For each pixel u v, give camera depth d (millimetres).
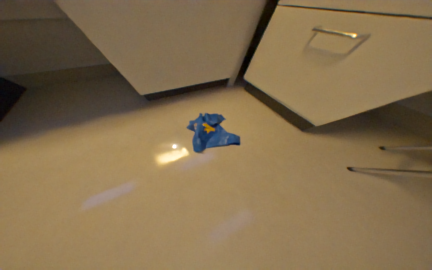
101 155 410
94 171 374
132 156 410
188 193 338
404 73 207
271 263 253
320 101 342
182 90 641
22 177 358
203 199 329
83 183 350
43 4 430
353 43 239
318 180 368
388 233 288
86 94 647
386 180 372
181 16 298
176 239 274
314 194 342
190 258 255
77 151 419
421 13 172
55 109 562
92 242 269
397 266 253
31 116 528
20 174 364
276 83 440
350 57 252
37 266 244
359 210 318
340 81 284
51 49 564
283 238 279
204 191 342
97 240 271
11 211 303
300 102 396
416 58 191
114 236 276
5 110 536
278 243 273
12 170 371
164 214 305
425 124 465
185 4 279
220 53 450
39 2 424
